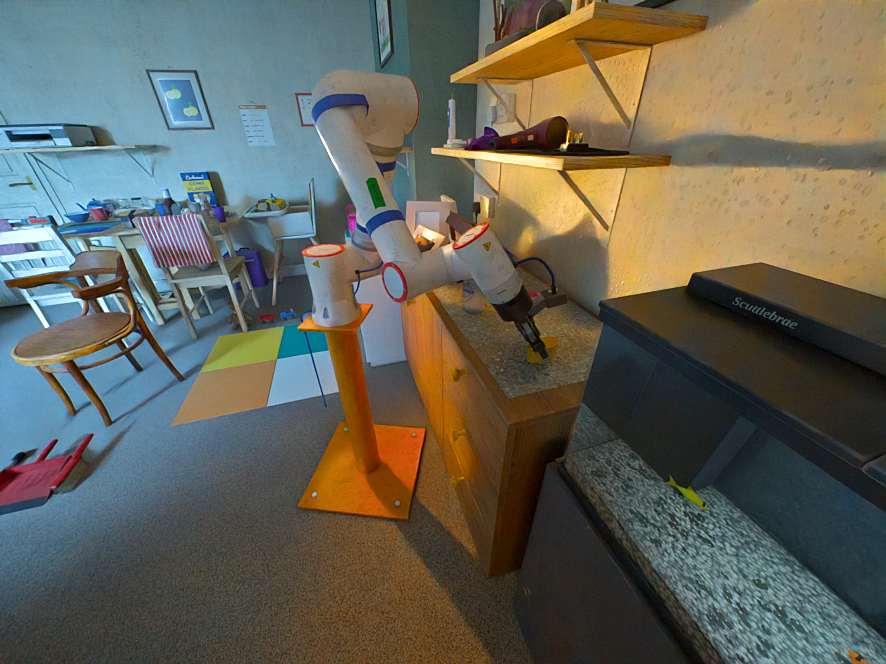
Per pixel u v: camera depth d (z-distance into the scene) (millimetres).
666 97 634
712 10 534
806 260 477
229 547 1124
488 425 687
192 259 2048
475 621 943
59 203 2554
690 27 540
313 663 868
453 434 861
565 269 1028
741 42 505
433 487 1313
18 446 1508
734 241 564
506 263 598
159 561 1086
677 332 332
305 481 1343
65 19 2108
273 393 1807
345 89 610
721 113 549
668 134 643
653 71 649
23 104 2236
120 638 912
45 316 2002
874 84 387
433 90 1348
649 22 517
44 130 2143
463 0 1230
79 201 2586
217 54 2416
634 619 424
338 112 603
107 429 1597
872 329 283
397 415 1658
